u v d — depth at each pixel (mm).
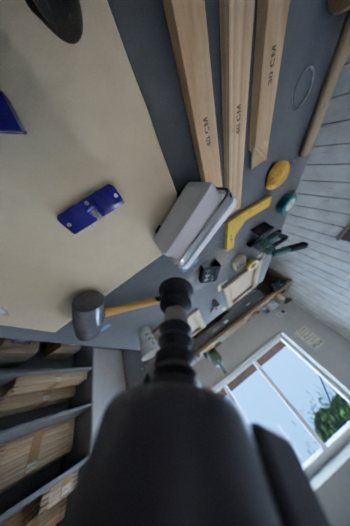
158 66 164
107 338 468
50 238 213
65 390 1157
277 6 171
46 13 106
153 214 274
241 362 1946
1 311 235
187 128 216
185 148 232
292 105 279
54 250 226
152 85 170
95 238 245
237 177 303
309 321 1938
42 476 865
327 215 1085
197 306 703
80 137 166
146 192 242
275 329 2032
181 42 151
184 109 200
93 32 130
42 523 711
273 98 237
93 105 156
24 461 784
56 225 207
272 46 193
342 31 222
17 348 977
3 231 182
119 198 214
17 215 179
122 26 137
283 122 295
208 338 1832
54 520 745
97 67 143
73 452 982
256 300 1898
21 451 796
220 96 212
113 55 143
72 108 151
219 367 2007
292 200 457
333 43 247
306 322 1944
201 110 197
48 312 291
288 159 374
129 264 320
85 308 262
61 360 1377
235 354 2030
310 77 264
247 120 255
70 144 165
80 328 279
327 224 1122
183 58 158
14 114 130
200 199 202
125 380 1936
